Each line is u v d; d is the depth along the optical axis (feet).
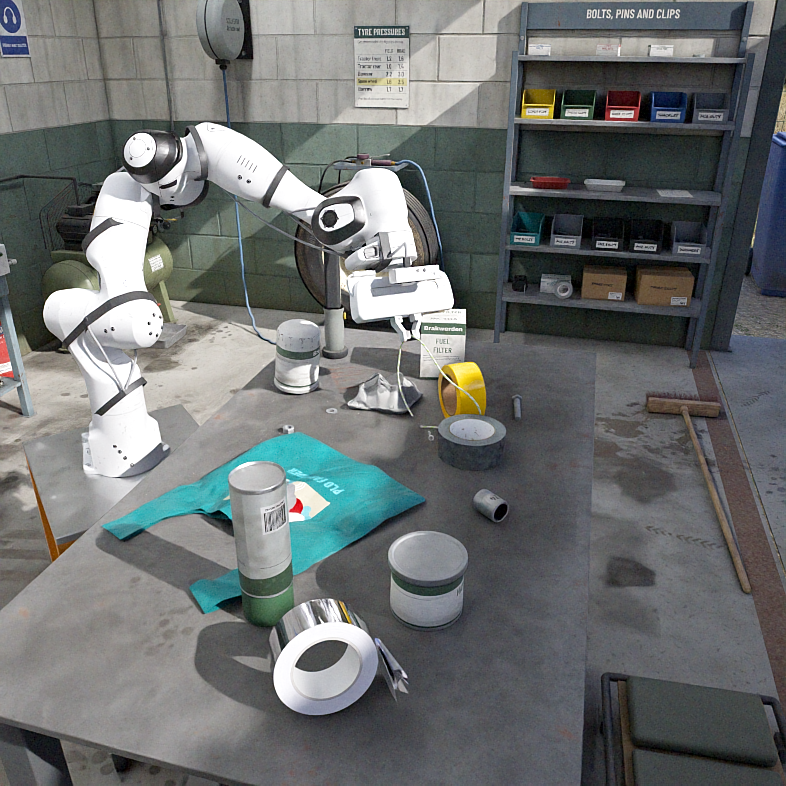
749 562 7.560
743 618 6.804
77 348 4.722
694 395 10.787
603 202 12.466
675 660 6.333
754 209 11.879
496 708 2.532
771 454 9.621
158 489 3.807
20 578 7.297
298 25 12.567
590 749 5.515
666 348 13.102
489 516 3.512
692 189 12.005
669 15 11.016
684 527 8.131
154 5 13.073
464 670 2.691
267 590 2.804
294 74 12.937
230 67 13.186
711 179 11.867
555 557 3.299
